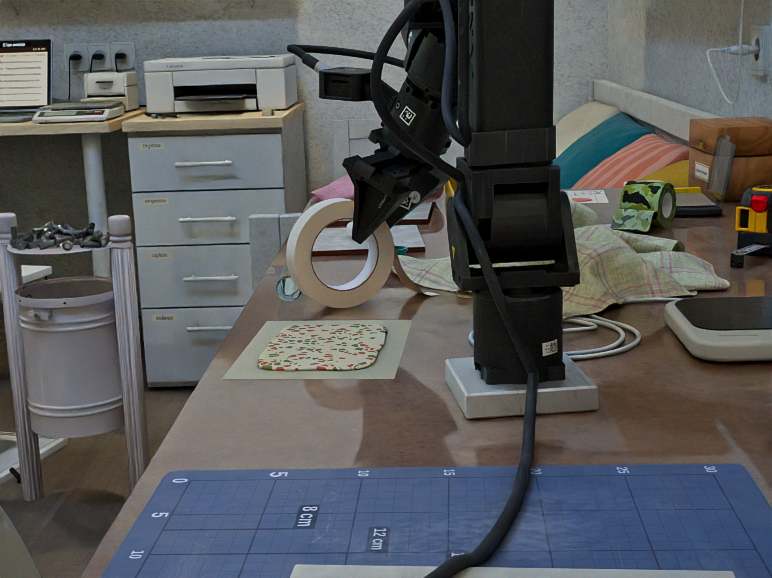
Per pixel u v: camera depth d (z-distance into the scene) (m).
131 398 2.518
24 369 2.598
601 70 3.819
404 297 1.158
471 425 0.787
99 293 2.639
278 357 0.953
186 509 0.656
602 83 3.604
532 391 0.772
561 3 3.778
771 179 1.665
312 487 0.682
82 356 2.474
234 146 3.261
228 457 0.743
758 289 1.143
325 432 0.783
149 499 0.673
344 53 1.131
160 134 3.276
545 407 0.800
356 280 1.137
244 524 0.634
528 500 0.653
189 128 3.230
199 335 3.378
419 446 0.751
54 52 3.847
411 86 1.050
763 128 1.649
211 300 3.355
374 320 1.072
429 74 1.033
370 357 0.945
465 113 0.782
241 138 3.256
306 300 1.159
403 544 0.604
